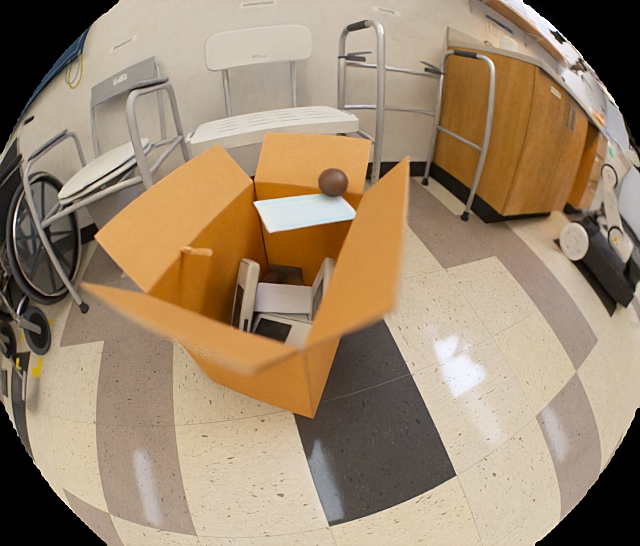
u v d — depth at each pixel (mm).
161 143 786
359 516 362
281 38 637
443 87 918
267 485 415
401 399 559
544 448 380
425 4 613
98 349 610
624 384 364
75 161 725
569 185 953
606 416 330
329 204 487
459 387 566
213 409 536
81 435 388
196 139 592
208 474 417
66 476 238
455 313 732
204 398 554
